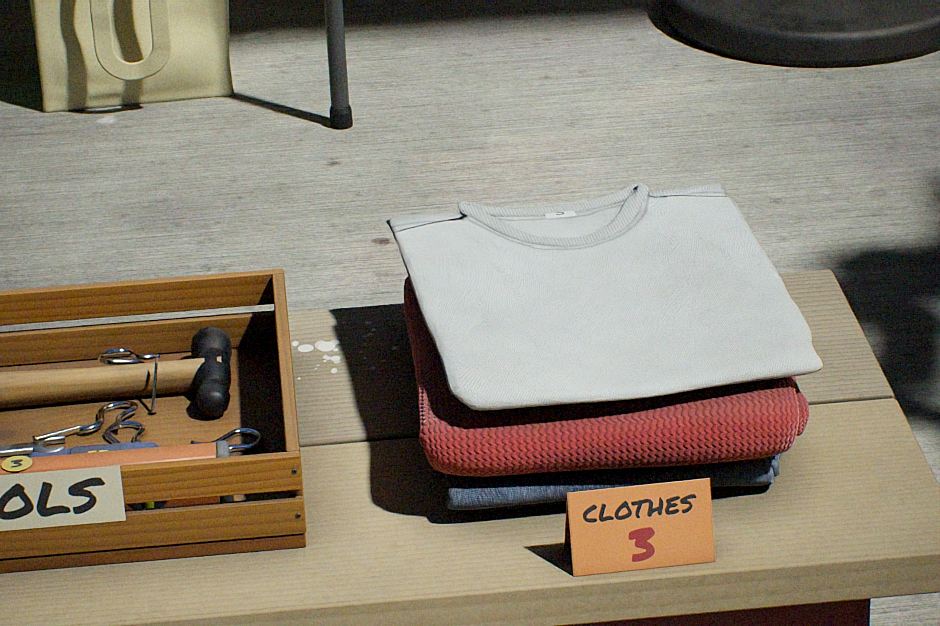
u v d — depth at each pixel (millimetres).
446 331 1971
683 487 1866
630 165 3522
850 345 2151
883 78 3749
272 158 3589
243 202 3468
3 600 1869
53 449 2018
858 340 2158
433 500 1965
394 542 1916
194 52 3741
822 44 3773
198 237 3380
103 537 1893
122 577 1889
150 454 1918
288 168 3557
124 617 1844
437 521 1939
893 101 3675
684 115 3661
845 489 1955
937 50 3827
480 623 1867
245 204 3462
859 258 3253
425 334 2031
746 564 1872
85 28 3716
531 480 1924
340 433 2058
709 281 2038
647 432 1901
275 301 2091
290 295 3226
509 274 2065
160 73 3745
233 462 1875
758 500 1947
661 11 3974
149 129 3693
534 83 3784
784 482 1967
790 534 1904
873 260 3246
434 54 3896
